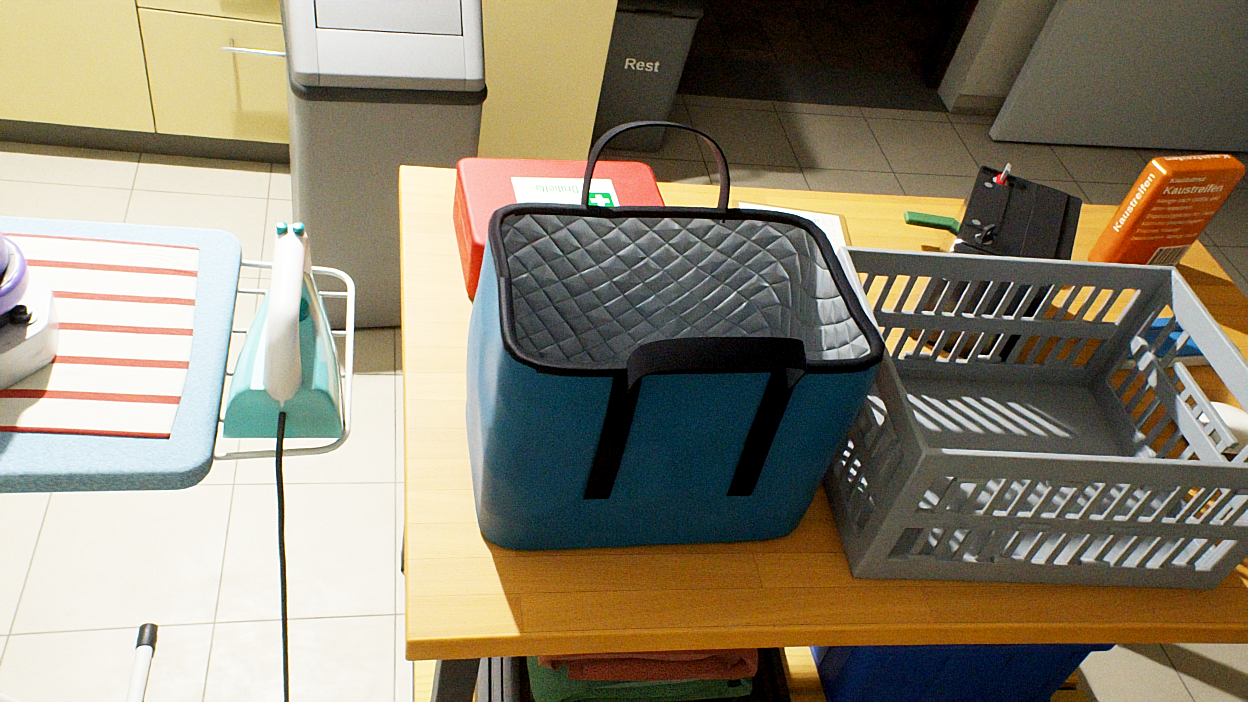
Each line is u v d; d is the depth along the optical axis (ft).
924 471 3.369
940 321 4.301
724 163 3.596
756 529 3.727
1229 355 3.953
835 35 12.971
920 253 4.047
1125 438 4.436
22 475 3.422
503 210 3.442
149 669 6.077
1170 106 11.799
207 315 4.010
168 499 6.846
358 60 6.660
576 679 5.201
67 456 3.485
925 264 4.077
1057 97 11.489
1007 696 5.906
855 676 5.538
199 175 9.095
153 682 6.030
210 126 8.845
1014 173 11.428
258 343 3.703
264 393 3.564
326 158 7.020
